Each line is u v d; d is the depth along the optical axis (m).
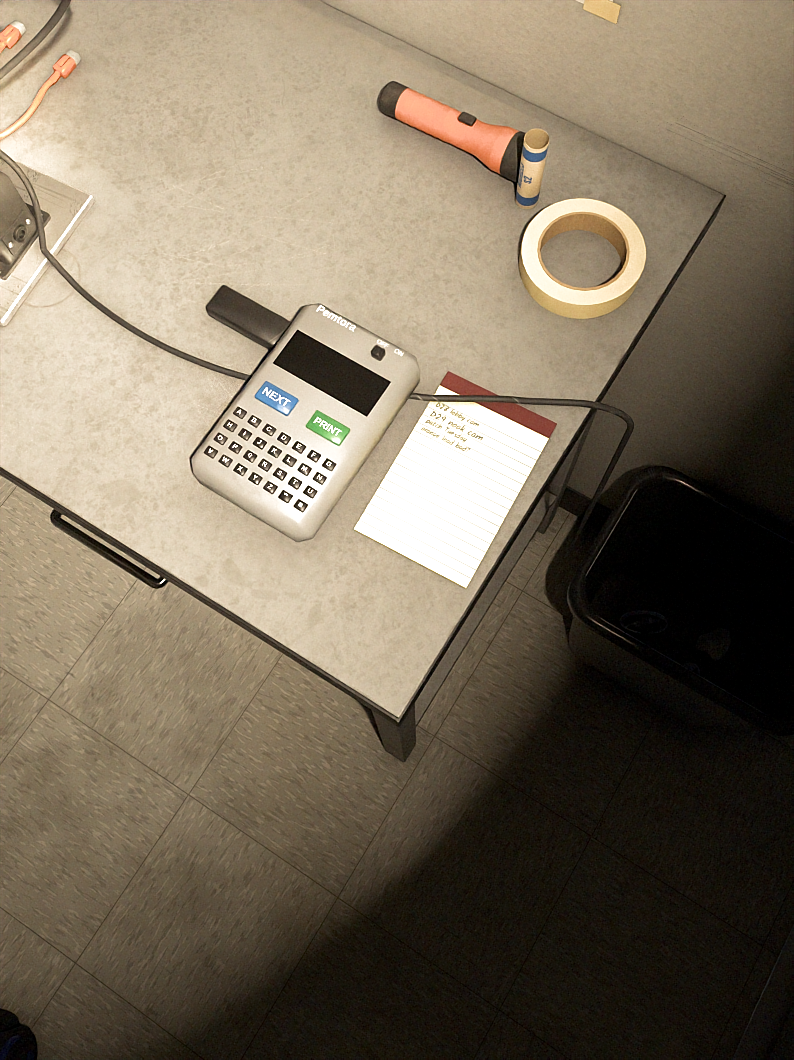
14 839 1.639
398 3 0.955
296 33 0.997
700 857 1.601
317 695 1.701
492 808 1.633
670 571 1.647
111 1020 1.548
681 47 0.817
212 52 0.992
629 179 0.931
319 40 0.994
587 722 1.674
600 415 1.425
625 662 1.504
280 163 0.948
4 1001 1.562
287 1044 1.530
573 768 1.650
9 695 1.716
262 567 0.818
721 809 1.624
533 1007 1.537
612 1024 1.527
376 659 0.790
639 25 0.821
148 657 1.731
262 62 0.987
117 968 1.572
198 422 0.862
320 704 1.696
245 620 0.804
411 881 1.600
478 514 0.824
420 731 1.677
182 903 1.599
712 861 1.598
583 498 1.705
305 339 0.834
